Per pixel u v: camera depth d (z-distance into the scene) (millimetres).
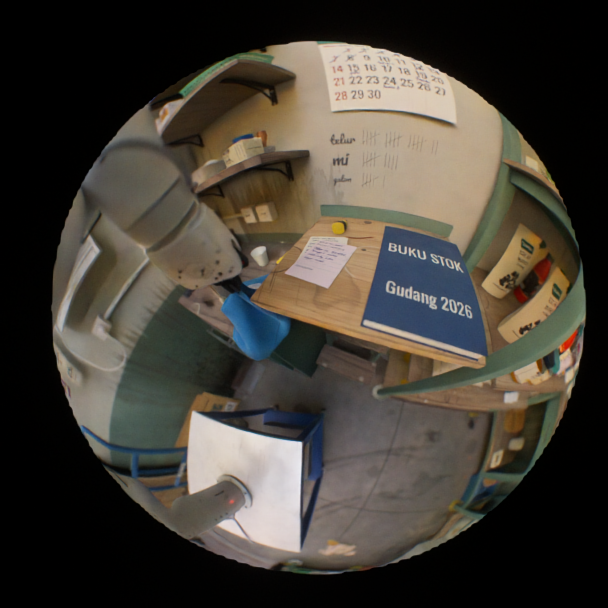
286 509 149
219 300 418
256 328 314
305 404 935
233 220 598
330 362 893
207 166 227
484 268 313
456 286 188
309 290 249
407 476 507
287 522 119
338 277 259
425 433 669
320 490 544
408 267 224
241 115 182
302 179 361
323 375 1048
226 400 852
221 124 201
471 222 247
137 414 274
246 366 1088
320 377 1042
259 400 973
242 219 577
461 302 170
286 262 306
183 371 574
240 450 250
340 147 250
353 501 460
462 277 197
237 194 464
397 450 648
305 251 319
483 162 107
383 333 187
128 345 295
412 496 383
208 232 110
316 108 165
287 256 320
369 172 284
